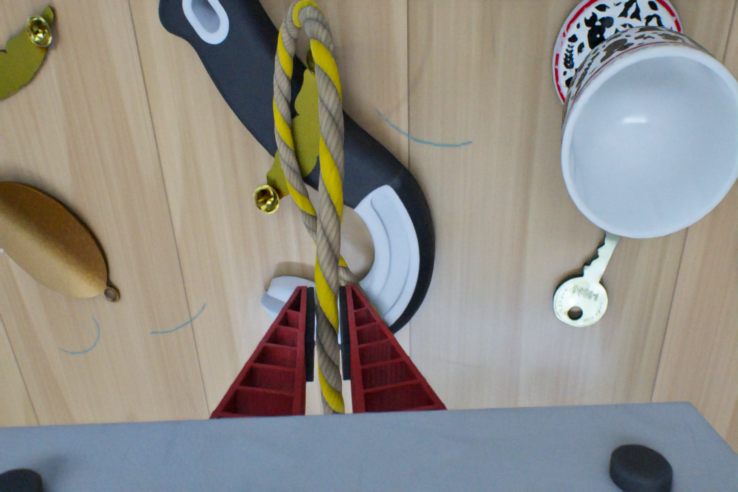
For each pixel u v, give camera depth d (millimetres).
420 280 292
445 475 70
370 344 154
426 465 71
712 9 231
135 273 332
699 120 208
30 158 311
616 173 221
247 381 143
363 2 251
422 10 248
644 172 219
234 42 250
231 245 314
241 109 262
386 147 276
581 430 76
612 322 296
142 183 307
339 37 258
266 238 308
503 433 76
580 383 315
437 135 270
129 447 74
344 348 160
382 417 79
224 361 349
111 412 384
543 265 289
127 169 304
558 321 301
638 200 212
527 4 241
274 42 254
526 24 244
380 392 134
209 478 70
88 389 379
